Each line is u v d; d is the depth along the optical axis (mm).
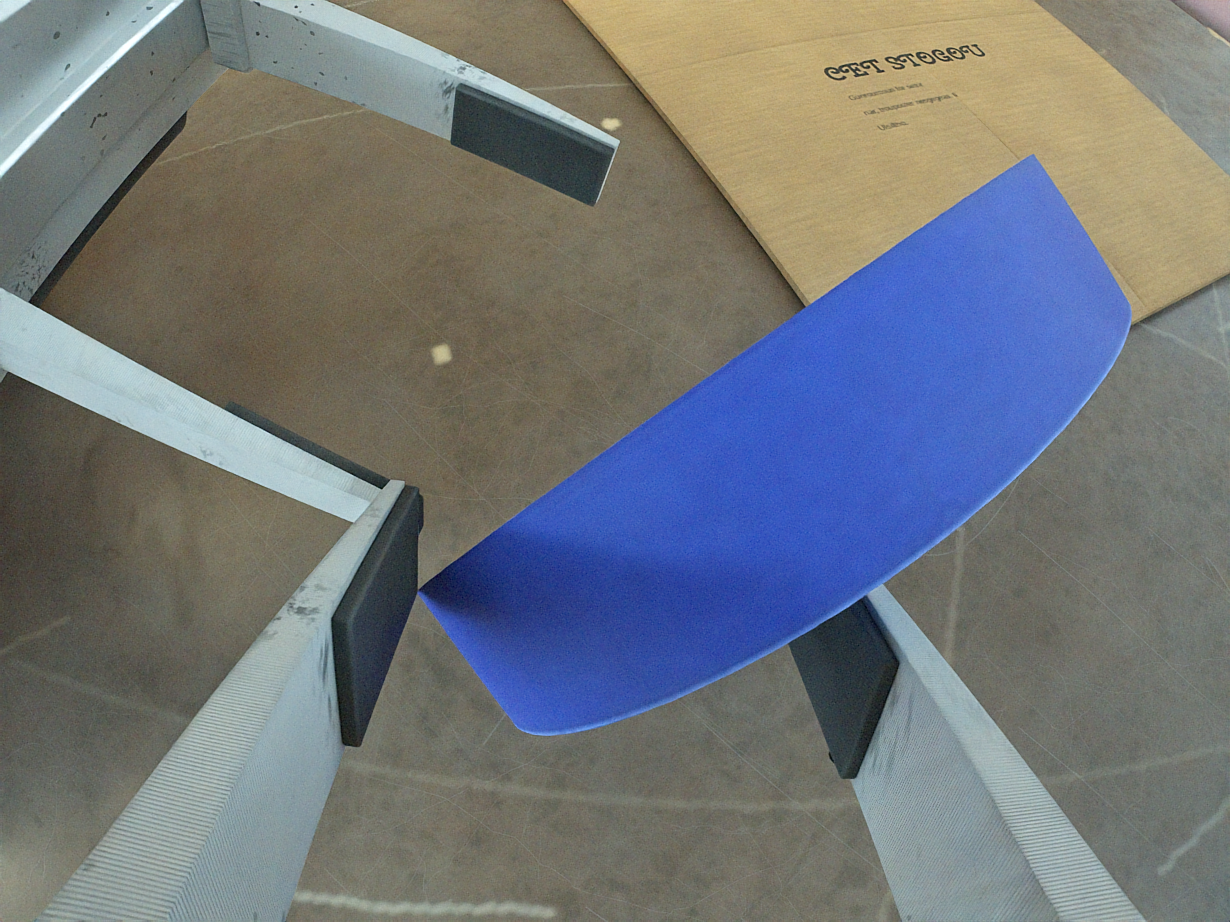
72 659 213
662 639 73
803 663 93
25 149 101
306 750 59
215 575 228
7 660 211
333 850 191
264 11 123
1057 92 338
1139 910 176
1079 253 77
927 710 63
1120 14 397
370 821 195
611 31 346
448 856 192
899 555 66
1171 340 270
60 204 117
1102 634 216
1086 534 232
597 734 208
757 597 69
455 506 239
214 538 233
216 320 274
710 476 68
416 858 191
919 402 65
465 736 207
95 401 102
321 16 124
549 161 137
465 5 370
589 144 130
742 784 201
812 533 66
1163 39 386
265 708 51
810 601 67
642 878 189
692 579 70
